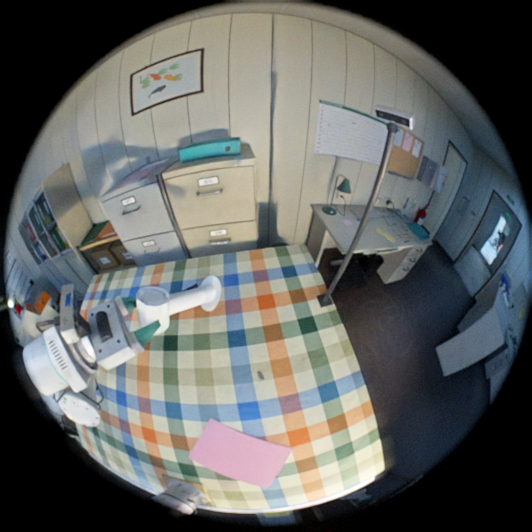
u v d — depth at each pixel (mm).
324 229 1377
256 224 927
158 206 694
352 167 1267
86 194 840
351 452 238
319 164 1236
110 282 710
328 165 1247
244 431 339
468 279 1738
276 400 425
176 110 696
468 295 1475
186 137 889
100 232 978
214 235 906
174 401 382
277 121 925
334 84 660
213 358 521
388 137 208
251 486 152
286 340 580
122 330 167
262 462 245
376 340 1305
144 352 491
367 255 2056
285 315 652
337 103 795
